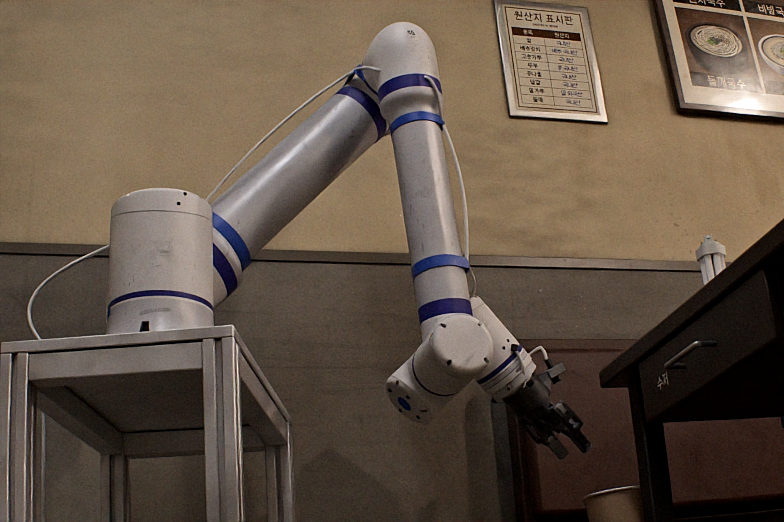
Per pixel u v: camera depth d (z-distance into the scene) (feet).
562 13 8.970
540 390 6.427
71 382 4.627
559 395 7.332
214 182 7.713
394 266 7.762
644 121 8.762
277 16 8.367
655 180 8.562
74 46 7.881
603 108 8.684
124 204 5.459
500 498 7.275
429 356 5.804
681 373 5.360
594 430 7.289
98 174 7.538
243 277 7.479
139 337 4.604
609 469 7.204
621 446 7.287
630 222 8.356
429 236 6.063
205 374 4.525
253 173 6.437
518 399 6.408
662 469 5.900
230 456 4.388
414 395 6.110
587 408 7.340
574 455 7.188
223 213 6.251
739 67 9.146
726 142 8.882
